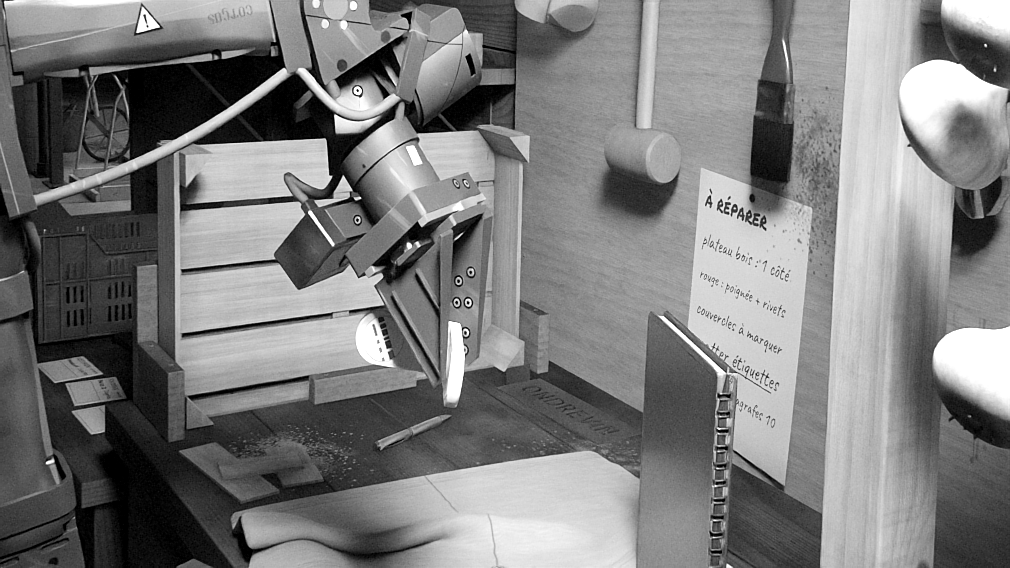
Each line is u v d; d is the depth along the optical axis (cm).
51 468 89.1
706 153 159.8
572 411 172.7
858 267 69.2
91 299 232.5
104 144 975.7
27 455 87.8
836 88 140.4
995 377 53.2
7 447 87.1
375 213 96.5
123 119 1101.9
